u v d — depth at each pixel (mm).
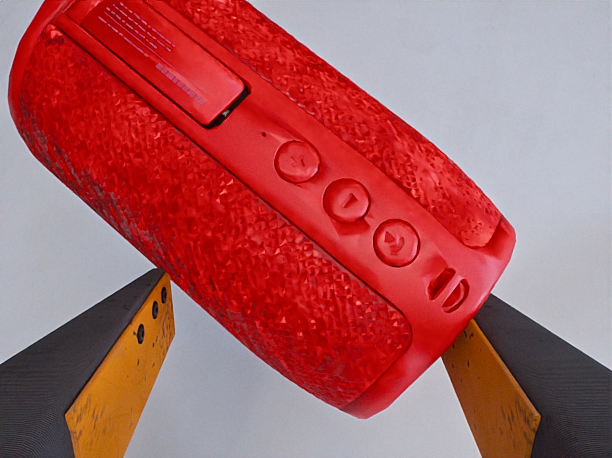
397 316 108
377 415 303
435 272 109
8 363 91
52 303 333
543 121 385
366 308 109
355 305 109
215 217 115
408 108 391
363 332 110
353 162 112
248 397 308
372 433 299
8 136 385
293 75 122
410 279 108
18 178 370
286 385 311
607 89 396
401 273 108
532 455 82
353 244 108
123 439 102
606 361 314
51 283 338
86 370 90
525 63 407
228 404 307
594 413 78
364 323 109
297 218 109
